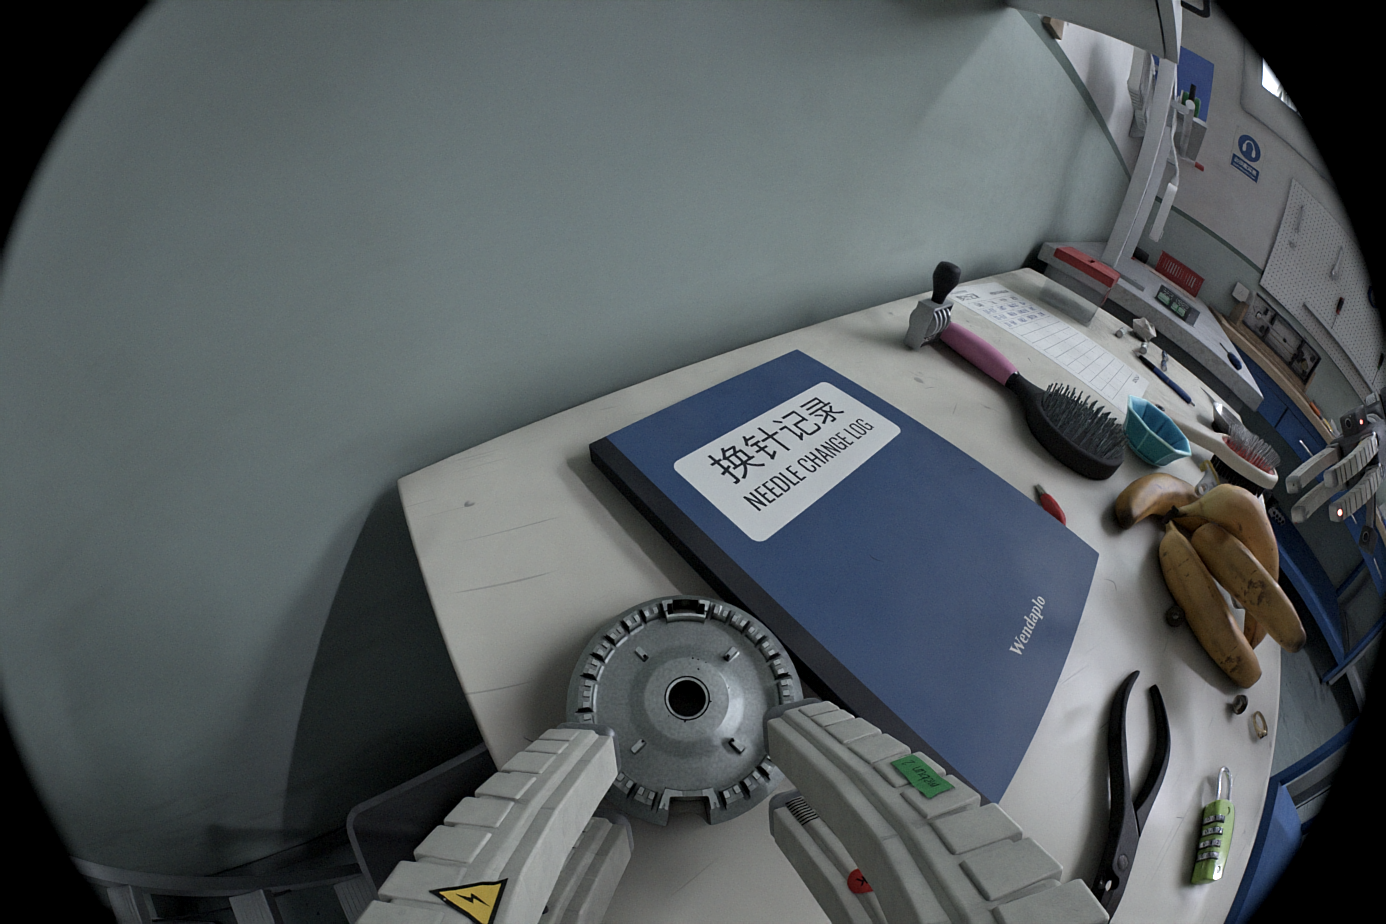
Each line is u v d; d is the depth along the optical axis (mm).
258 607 231
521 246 216
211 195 100
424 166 158
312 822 447
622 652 159
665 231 263
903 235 422
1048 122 448
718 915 107
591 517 223
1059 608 174
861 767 77
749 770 131
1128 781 111
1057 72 370
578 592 193
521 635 176
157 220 85
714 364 331
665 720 139
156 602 166
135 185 66
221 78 69
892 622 172
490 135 166
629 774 128
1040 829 115
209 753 249
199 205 98
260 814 352
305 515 225
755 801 123
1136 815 98
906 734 139
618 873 93
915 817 57
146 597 158
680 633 165
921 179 375
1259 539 138
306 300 161
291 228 136
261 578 222
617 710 143
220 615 209
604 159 208
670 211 255
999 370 335
